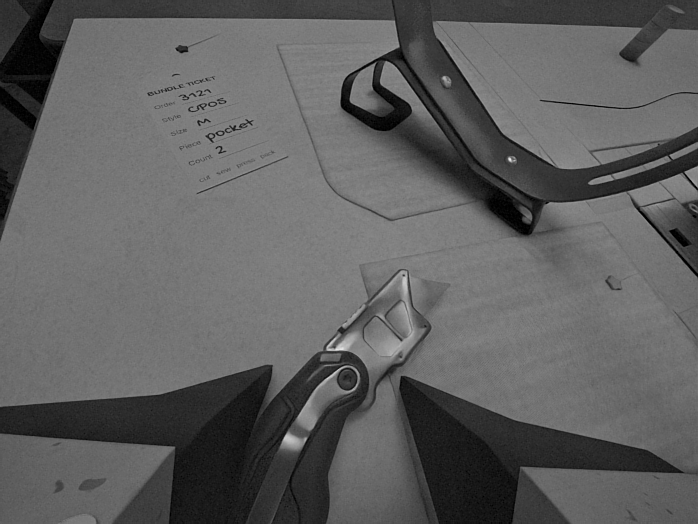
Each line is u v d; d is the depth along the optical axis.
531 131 0.193
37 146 0.131
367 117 0.171
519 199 0.132
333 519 0.082
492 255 0.135
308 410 0.077
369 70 0.200
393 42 0.225
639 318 0.129
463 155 0.137
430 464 0.065
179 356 0.097
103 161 0.132
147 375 0.093
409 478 0.089
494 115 0.194
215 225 0.124
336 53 0.205
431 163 0.161
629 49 0.274
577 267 0.138
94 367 0.092
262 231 0.125
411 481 0.089
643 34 0.261
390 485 0.088
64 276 0.104
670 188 0.184
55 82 0.154
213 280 0.112
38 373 0.089
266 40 0.203
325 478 0.072
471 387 0.104
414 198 0.146
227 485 0.056
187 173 0.134
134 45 0.179
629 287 0.137
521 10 0.360
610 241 0.150
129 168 0.132
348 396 0.080
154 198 0.126
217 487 0.050
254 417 0.075
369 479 0.088
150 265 0.111
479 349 0.111
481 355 0.110
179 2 0.251
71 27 0.181
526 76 0.231
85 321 0.098
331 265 0.122
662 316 0.131
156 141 0.143
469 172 0.161
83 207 0.119
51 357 0.091
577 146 0.192
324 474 0.072
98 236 0.114
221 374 0.096
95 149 0.135
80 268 0.107
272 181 0.140
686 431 0.107
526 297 0.126
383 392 0.100
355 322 0.098
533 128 0.195
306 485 0.069
